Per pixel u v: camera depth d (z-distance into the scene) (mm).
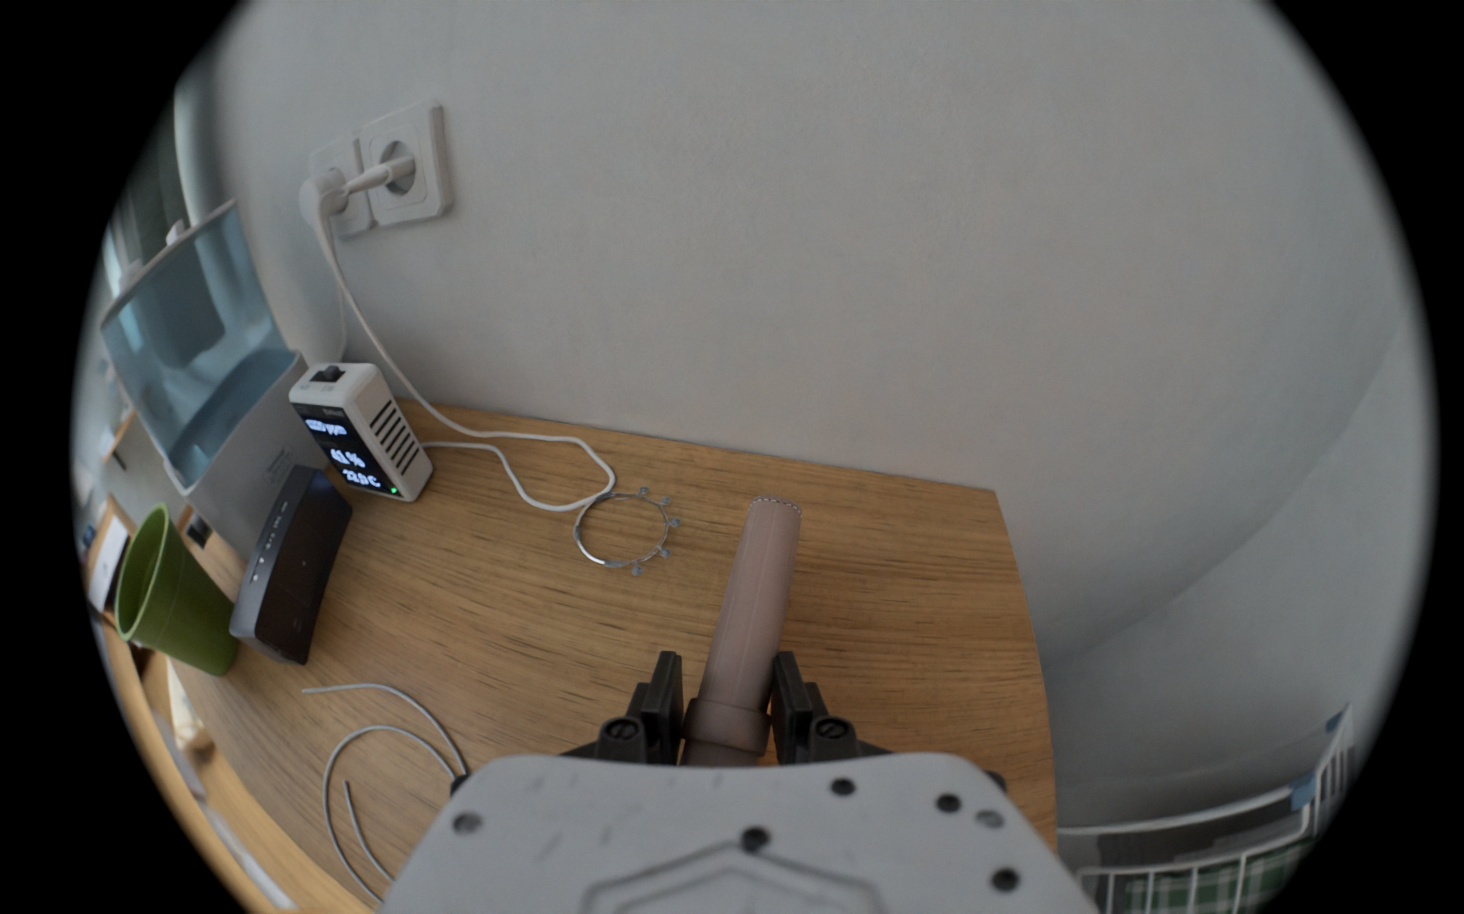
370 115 123
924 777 52
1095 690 655
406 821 99
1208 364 188
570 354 268
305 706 113
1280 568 262
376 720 132
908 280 206
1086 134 121
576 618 209
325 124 113
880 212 181
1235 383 189
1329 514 167
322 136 119
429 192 166
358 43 77
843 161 164
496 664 179
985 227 175
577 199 187
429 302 237
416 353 275
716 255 209
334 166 134
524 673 180
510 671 179
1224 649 343
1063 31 84
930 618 234
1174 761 342
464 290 230
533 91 138
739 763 99
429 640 177
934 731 182
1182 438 246
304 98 86
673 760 95
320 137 118
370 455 193
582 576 228
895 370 251
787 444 312
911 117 142
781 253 205
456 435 289
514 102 141
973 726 184
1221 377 191
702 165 172
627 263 216
